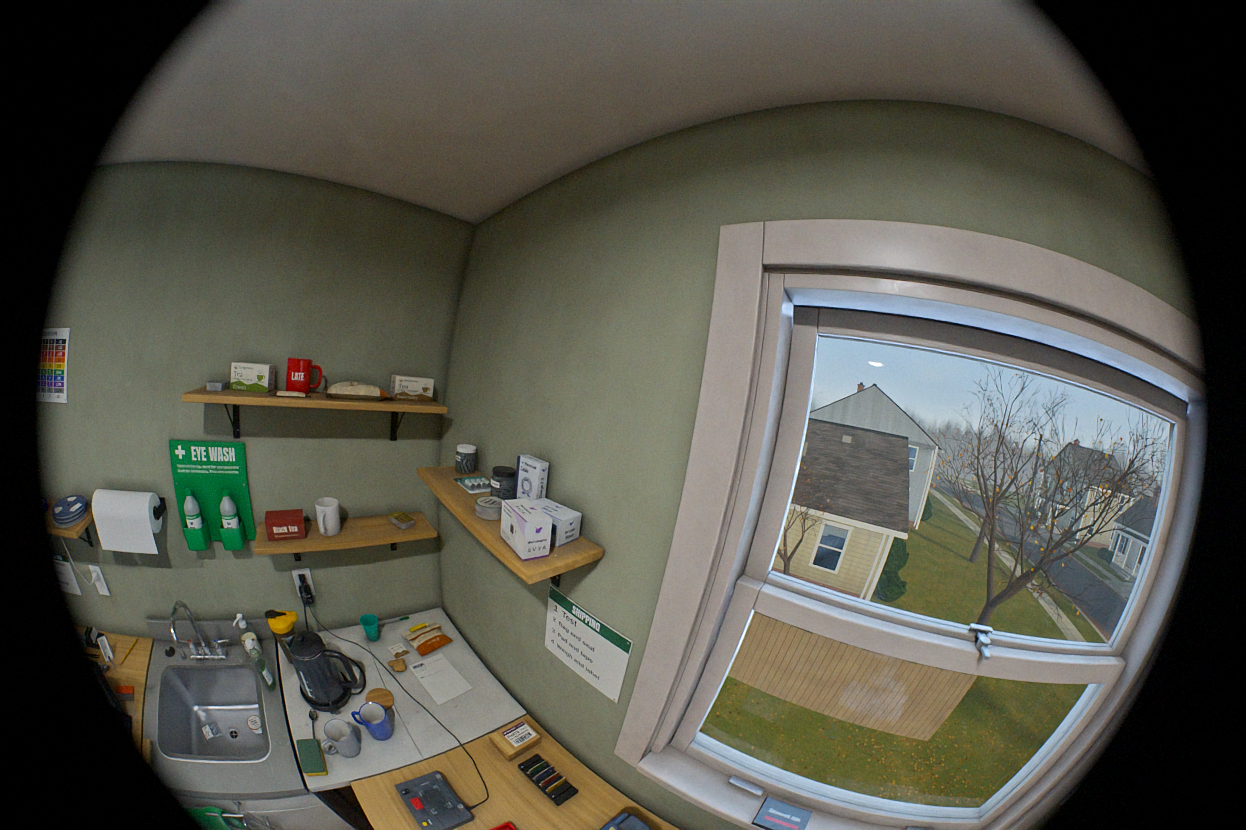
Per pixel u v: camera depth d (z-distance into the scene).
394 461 0.978
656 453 0.518
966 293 0.235
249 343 0.535
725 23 0.222
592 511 0.602
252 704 0.330
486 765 0.515
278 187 0.462
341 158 0.502
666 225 0.514
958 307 0.250
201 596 0.362
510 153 0.613
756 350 0.418
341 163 0.524
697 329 0.477
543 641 0.703
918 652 0.263
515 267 0.815
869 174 0.296
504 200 0.855
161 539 0.264
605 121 0.495
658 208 0.525
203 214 0.281
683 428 0.489
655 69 0.343
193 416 0.401
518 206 0.843
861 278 0.326
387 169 0.612
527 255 0.782
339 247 0.694
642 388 0.539
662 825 0.398
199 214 0.269
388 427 0.947
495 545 0.512
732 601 0.461
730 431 0.426
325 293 0.700
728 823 0.335
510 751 0.560
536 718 0.746
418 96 0.370
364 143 0.473
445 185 0.745
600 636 0.578
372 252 0.783
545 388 0.700
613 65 0.342
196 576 0.363
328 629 0.764
